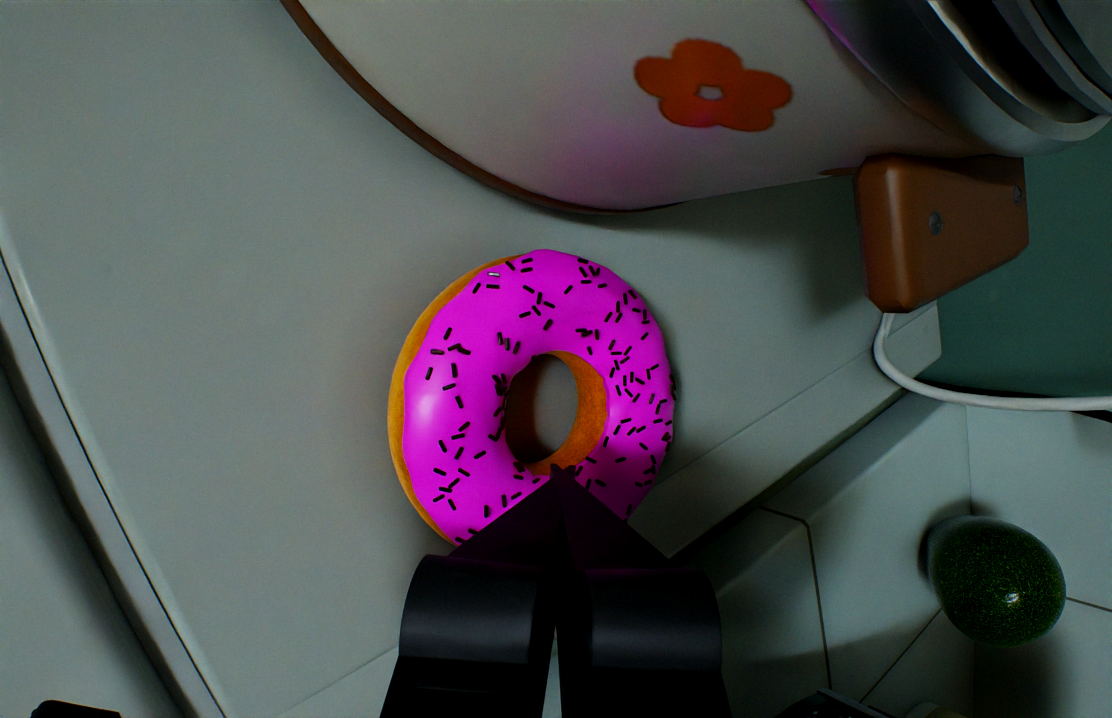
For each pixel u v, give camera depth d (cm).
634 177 16.7
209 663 18.0
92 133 15.4
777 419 31.6
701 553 33.7
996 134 10.5
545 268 19.8
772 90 10.8
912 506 40.3
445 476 18.2
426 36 13.5
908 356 38.3
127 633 17.7
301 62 18.1
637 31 10.6
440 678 8.9
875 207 13.0
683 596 9.6
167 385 16.9
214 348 17.5
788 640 33.9
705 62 10.7
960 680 48.5
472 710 8.5
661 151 14.5
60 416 16.8
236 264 17.7
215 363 17.6
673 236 26.7
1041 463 40.2
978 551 34.0
